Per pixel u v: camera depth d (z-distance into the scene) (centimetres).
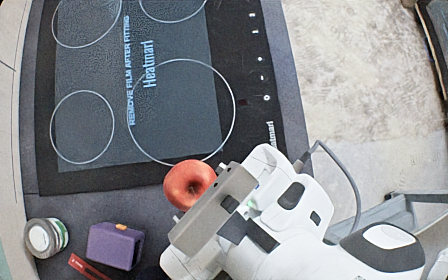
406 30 163.7
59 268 62.0
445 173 154.3
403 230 31.6
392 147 156.1
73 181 63.6
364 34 163.1
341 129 157.2
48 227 55.6
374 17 164.4
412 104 158.7
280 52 67.1
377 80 160.1
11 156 61.6
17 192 62.0
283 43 67.3
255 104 65.2
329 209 34.9
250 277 28.8
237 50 66.5
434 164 154.9
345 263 25.4
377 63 161.2
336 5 165.0
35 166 64.6
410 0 155.2
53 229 56.6
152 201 63.8
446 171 154.4
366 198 153.3
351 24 163.7
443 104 158.7
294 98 66.0
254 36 66.9
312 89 159.5
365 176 154.5
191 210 29.6
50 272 61.9
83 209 63.6
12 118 63.4
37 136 64.7
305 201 31.8
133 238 54.1
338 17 164.1
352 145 156.3
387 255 25.7
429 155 155.5
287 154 64.1
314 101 158.8
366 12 164.7
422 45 162.8
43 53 67.0
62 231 60.5
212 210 28.4
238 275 30.5
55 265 62.1
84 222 63.3
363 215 131.8
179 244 27.9
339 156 155.7
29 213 63.4
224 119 64.9
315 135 156.9
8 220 55.6
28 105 66.2
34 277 59.8
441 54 144.7
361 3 165.4
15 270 52.1
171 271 37.6
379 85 159.8
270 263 27.8
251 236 30.5
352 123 157.5
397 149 156.0
